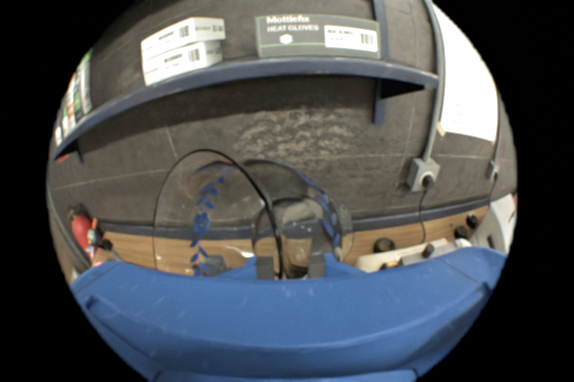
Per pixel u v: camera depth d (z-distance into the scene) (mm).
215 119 438
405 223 631
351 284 65
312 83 392
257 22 193
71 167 485
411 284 56
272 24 195
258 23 194
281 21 192
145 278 66
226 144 478
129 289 54
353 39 201
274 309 54
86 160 476
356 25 187
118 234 679
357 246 604
